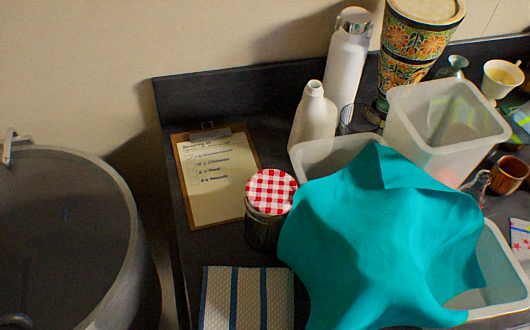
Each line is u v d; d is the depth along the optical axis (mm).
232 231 819
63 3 730
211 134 953
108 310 672
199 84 909
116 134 989
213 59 895
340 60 843
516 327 734
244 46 890
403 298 608
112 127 969
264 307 717
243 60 917
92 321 645
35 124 910
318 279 716
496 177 874
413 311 619
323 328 631
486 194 904
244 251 795
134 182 1134
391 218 662
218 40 863
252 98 978
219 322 703
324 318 637
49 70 821
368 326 672
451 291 763
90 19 764
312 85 809
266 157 935
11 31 745
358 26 789
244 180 889
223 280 740
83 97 888
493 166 885
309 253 727
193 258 781
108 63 841
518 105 1076
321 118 828
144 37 817
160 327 1120
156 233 1349
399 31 787
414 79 873
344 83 881
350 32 807
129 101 925
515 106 1073
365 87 1043
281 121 1003
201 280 756
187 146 937
